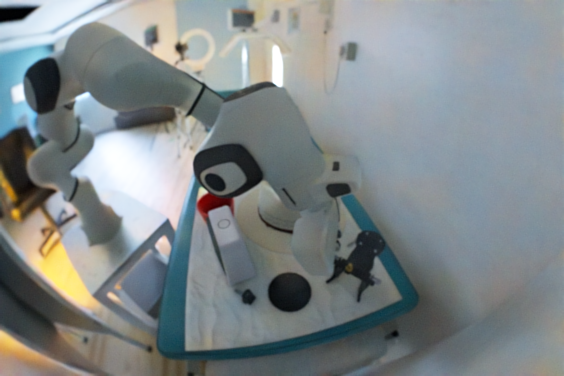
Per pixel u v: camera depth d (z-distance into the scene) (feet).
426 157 1.447
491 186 0.872
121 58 0.584
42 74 0.427
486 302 0.819
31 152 2.819
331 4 2.380
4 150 1.882
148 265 2.764
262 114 0.682
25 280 0.723
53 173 1.037
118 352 1.961
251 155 0.780
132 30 8.341
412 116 1.531
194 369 1.192
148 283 2.501
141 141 9.125
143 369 1.878
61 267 2.904
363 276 1.190
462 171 1.102
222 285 1.393
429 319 1.354
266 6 9.026
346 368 1.267
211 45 6.407
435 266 1.373
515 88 0.584
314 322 1.183
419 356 1.012
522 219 0.646
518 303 0.435
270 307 1.273
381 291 1.347
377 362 2.098
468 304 0.972
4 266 0.553
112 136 10.240
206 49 10.368
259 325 1.159
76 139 1.166
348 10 2.054
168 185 5.961
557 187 0.417
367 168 2.412
